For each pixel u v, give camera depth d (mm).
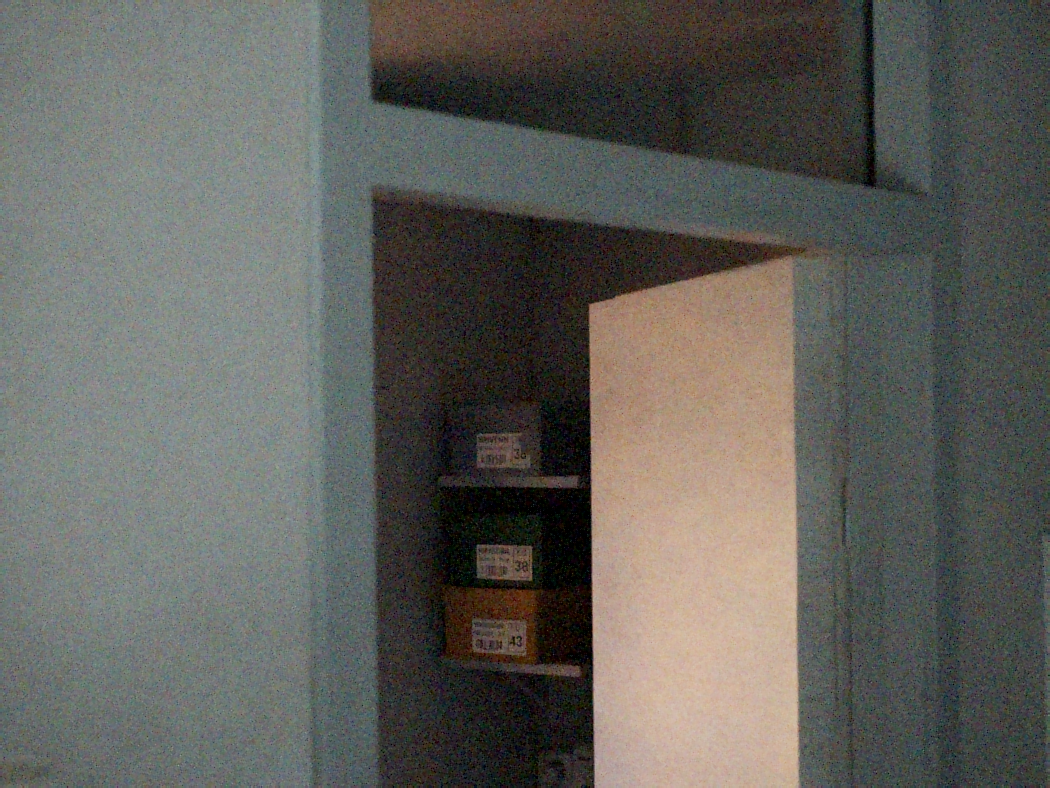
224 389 1322
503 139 1530
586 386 3791
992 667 2178
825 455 2150
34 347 1204
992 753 2175
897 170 2079
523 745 3812
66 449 1221
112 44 1254
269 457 1352
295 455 1371
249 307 1340
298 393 1374
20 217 1197
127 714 1254
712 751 2410
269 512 1351
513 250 3815
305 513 1377
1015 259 2240
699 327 2447
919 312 2063
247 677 1333
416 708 3581
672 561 2557
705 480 2429
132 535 1259
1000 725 2191
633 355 2717
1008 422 2219
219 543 1316
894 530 2077
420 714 3589
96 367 1240
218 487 1316
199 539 1302
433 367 3633
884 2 2089
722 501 2369
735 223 1777
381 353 3527
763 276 2231
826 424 2151
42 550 1206
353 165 1402
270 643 1349
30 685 1197
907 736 2067
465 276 3706
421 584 3597
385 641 3522
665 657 2588
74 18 1231
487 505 3742
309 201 1381
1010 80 2239
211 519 1311
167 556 1281
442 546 3643
